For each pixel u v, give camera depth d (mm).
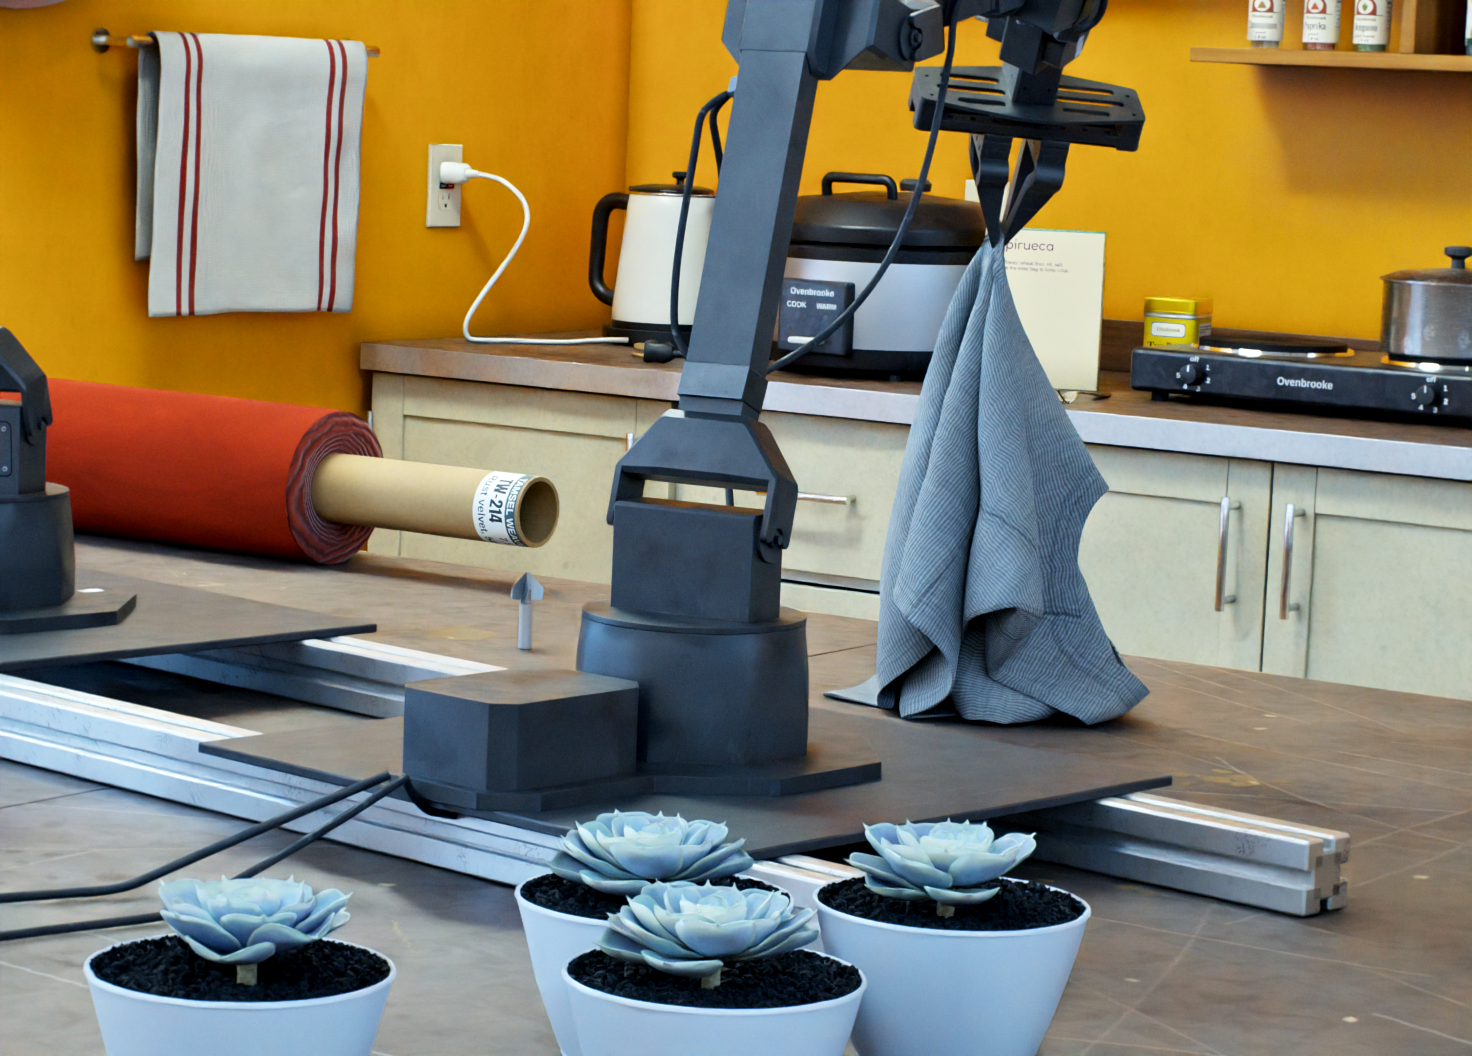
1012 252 4827
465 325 5216
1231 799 2306
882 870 1646
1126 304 5196
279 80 4889
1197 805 2062
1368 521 4370
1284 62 4829
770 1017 1447
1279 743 2511
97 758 2204
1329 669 4412
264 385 5030
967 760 2135
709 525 2067
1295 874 1988
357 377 5186
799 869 1853
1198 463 4482
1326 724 2595
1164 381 4699
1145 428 4491
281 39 4904
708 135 5561
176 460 3208
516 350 5120
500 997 1744
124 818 2112
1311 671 4425
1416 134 4939
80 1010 1689
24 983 1733
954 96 2463
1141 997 1795
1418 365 4570
